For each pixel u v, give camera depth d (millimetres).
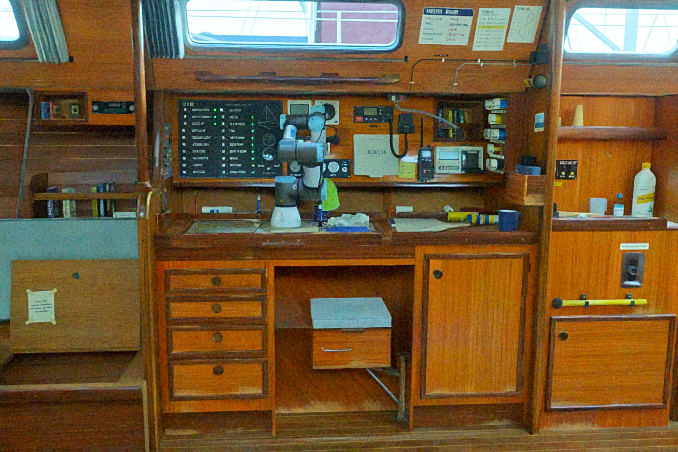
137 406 2410
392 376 3057
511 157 2746
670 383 2797
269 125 2961
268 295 2605
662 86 2818
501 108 2738
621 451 2612
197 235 2521
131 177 3209
